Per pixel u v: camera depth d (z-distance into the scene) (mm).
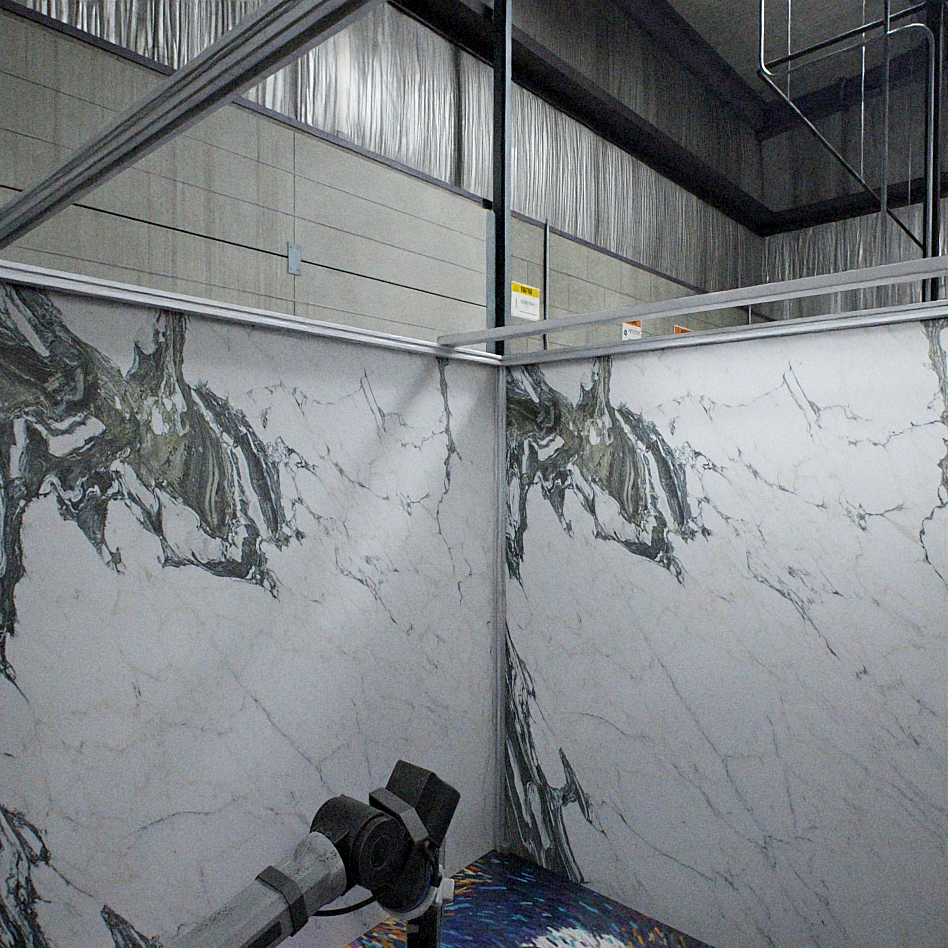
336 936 1225
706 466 1241
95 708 917
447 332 3452
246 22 368
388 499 1303
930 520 1020
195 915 1026
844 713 1098
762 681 1181
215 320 1036
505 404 1534
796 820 1147
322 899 592
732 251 6484
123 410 938
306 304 2859
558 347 4247
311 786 1180
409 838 676
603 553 1381
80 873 906
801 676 1140
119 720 940
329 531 1201
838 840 1106
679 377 1272
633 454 1335
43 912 874
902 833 1048
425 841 667
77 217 2233
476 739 1506
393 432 1310
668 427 1287
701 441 1246
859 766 1085
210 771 1041
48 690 874
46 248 2171
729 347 1211
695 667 1258
